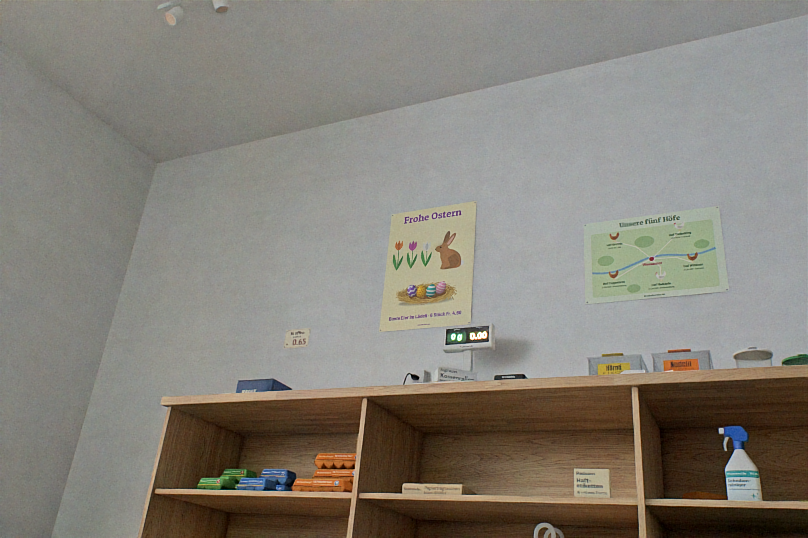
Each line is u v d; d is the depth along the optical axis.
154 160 5.079
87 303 4.424
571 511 2.522
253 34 3.861
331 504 2.928
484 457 3.116
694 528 2.629
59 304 4.240
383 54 3.910
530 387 2.541
